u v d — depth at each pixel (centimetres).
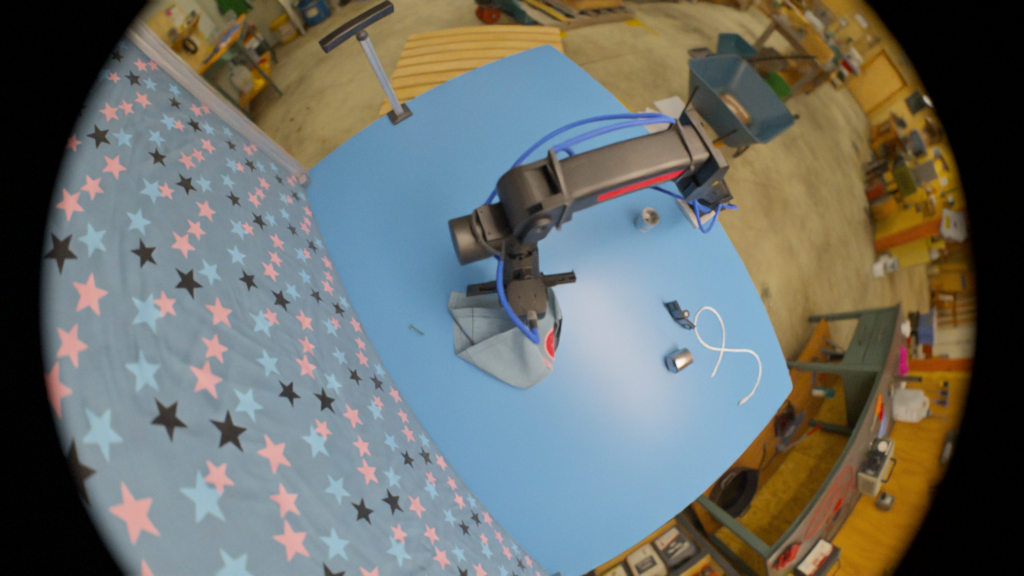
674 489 52.5
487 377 56.2
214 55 76.6
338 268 59.0
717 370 55.6
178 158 16.7
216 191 25.2
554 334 56.0
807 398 115.5
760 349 55.8
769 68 140.5
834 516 40.0
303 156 155.1
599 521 52.1
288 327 32.8
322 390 33.0
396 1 179.7
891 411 43.1
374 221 60.1
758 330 56.4
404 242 59.4
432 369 56.5
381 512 27.4
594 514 52.4
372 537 22.8
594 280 58.1
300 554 13.6
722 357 55.9
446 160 61.5
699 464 53.1
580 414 55.2
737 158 152.3
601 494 53.0
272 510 14.5
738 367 55.5
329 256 59.0
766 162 152.7
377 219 60.1
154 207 12.6
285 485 17.9
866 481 33.9
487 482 53.8
